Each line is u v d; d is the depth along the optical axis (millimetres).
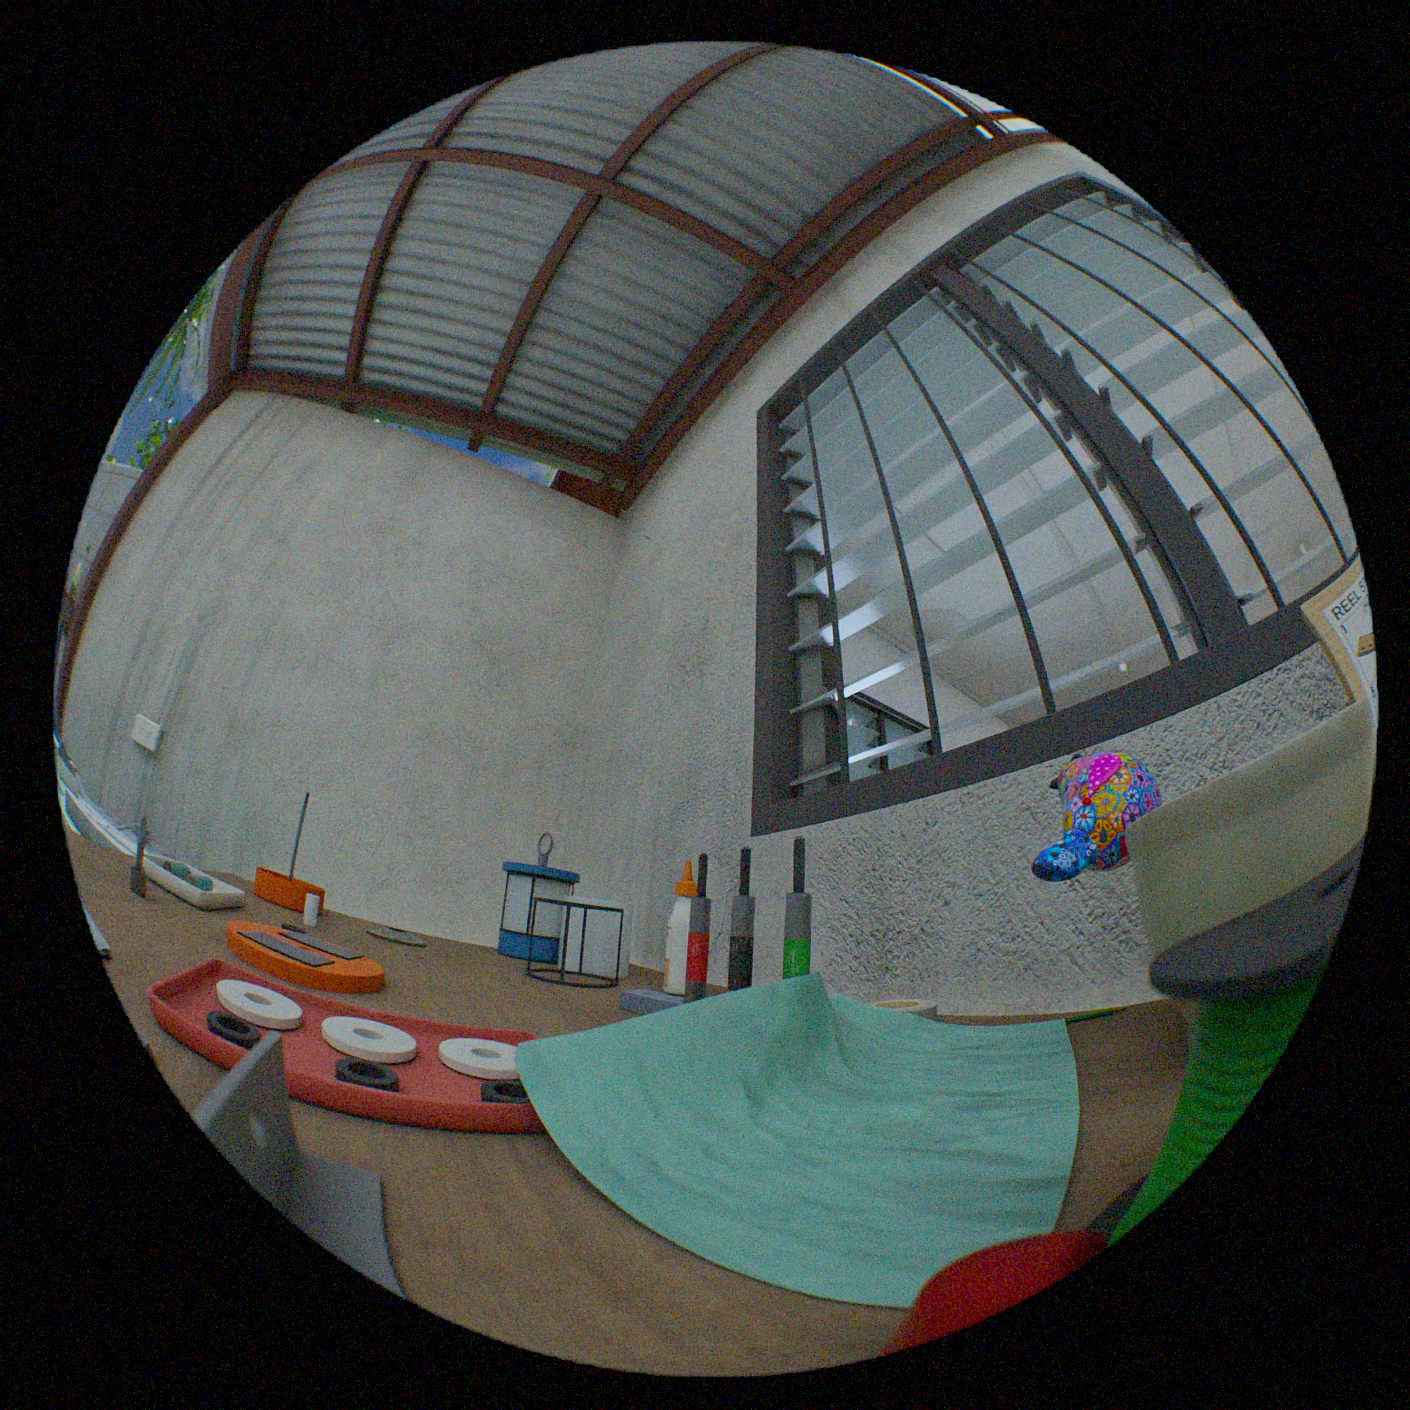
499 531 1495
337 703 1027
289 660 960
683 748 870
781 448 957
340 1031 114
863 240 855
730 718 767
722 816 705
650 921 788
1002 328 473
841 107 461
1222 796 83
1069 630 2502
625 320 1290
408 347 1179
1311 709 127
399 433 1339
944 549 2095
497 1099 109
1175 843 103
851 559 701
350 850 941
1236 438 916
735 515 987
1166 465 1280
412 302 1001
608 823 1070
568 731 1430
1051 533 1860
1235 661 200
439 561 1329
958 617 2559
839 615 2549
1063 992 253
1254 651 183
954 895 370
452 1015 218
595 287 1146
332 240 579
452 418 1431
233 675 834
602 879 1012
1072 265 330
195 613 765
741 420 1155
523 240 912
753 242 1024
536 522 1598
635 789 996
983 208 485
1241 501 1188
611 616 1575
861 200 829
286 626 971
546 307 1180
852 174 735
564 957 429
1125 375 311
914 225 693
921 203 686
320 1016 128
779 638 748
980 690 3307
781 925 534
